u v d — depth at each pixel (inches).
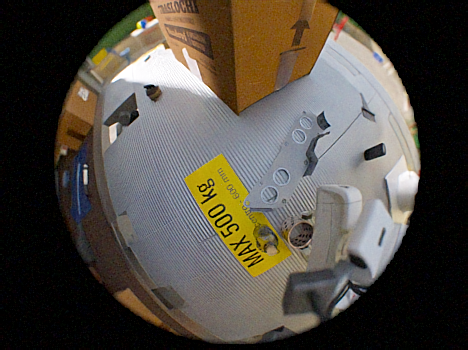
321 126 11.47
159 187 11.04
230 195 10.68
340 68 14.62
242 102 10.87
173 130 12.35
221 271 9.04
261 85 10.24
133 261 8.99
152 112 13.16
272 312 7.25
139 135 12.52
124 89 15.21
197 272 9.01
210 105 12.83
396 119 12.13
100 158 12.22
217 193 10.75
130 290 7.52
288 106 12.50
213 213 10.37
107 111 14.38
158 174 11.39
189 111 12.79
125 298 5.69
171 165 11.49
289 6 3.36
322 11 3.82
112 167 11.79
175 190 10.94
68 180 11.48
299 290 2.12
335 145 11.32
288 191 10.39
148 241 9.75
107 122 14.50
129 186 11.15
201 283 8.67
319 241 6.21
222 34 4.66
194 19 4.71
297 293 2.10
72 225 9.45
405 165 9.50
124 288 7.55
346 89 13.30
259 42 5.63
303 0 2.83
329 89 13.17
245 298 8.10
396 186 9.03
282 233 9.06
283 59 8.25
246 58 6.43
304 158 11.00
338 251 4.49
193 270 9.07
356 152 11.03
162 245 9.69
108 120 14.42
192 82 13.89
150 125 12.72
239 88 8.84
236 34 4.45
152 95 13.06
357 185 10.18
